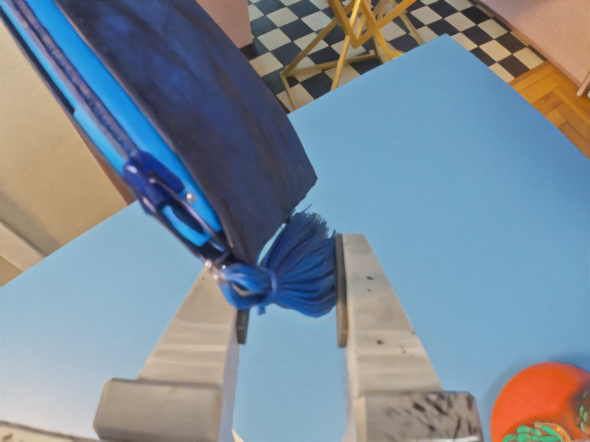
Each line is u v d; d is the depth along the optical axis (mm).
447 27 1783
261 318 497
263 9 1853
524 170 579
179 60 104
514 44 1740
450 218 548
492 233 537
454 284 508
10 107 579
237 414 449
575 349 464
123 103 78
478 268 516
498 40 1750
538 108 1571
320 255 129
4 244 754
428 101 637
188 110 96
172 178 75
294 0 1878
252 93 163
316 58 1697
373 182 574
